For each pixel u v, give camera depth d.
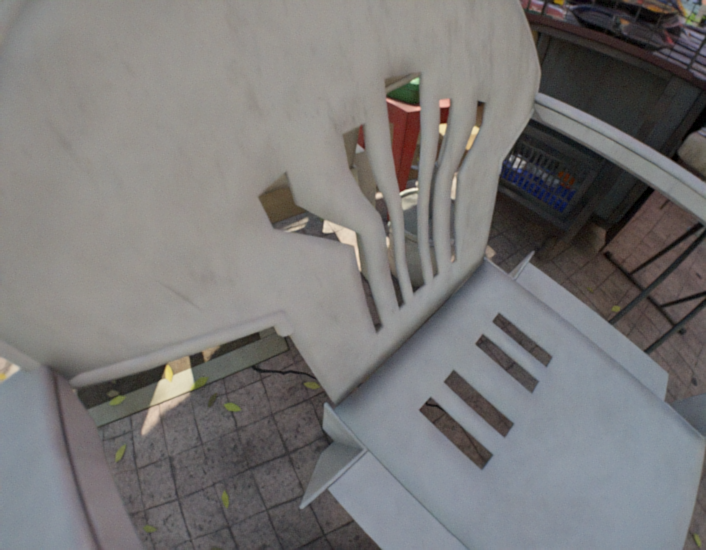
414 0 0.140
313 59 0.121
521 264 0.421
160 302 0.114
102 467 0.074
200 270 0.126
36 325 0.073
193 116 0.096
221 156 0.113
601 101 0.648
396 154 0.861
